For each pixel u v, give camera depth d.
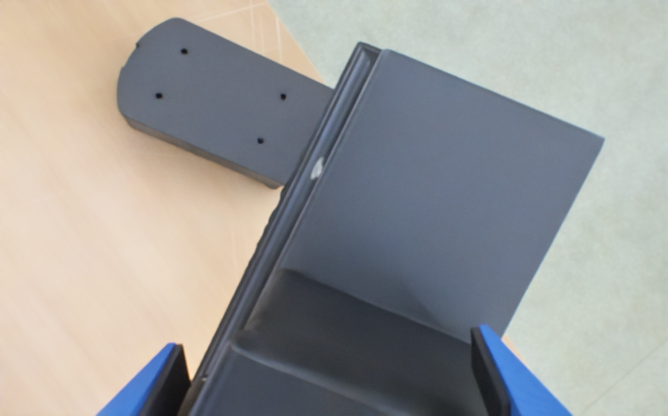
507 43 1.446
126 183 0.492
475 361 0.147
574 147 0.216
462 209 0.218
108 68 0.502
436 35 1.399
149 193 0.496
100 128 0.493
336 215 0.220
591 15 1.523
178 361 0.149
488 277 0.220
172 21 0.460
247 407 0.126
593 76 1.497
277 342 0.138
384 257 0.220
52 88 0.488
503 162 0.217
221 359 0.127
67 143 0.485
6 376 0.450
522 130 0.216
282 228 0.319
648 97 1.532
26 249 0.466
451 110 0.216
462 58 1.408
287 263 0.222
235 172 0.516
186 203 0.502
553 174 0.217
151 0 0.519
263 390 0.126
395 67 0.215
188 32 0.463
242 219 0.512
